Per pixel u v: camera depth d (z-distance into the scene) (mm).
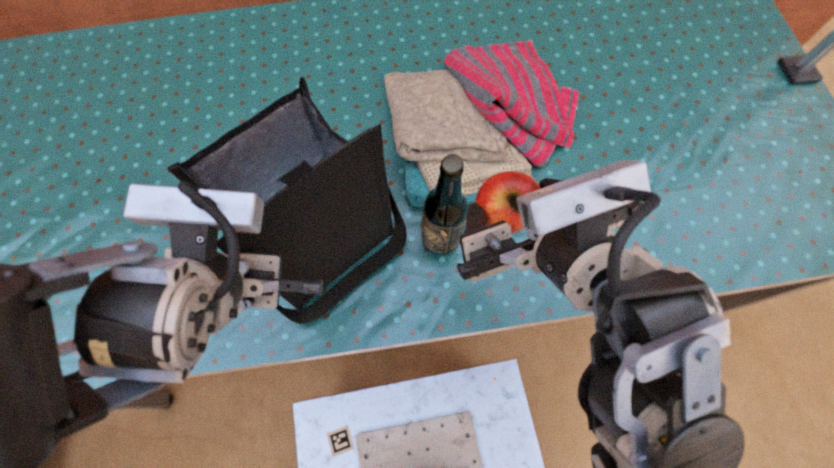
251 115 778
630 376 256
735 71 809
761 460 1209
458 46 834
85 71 820
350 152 427
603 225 312
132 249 238
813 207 704
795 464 1204
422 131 662
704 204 707
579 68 813
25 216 708
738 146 748
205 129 768
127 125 773
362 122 770
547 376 1301
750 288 660
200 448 1234
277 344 629
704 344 241
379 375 1306
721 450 267
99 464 1218
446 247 636
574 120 769
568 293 321
